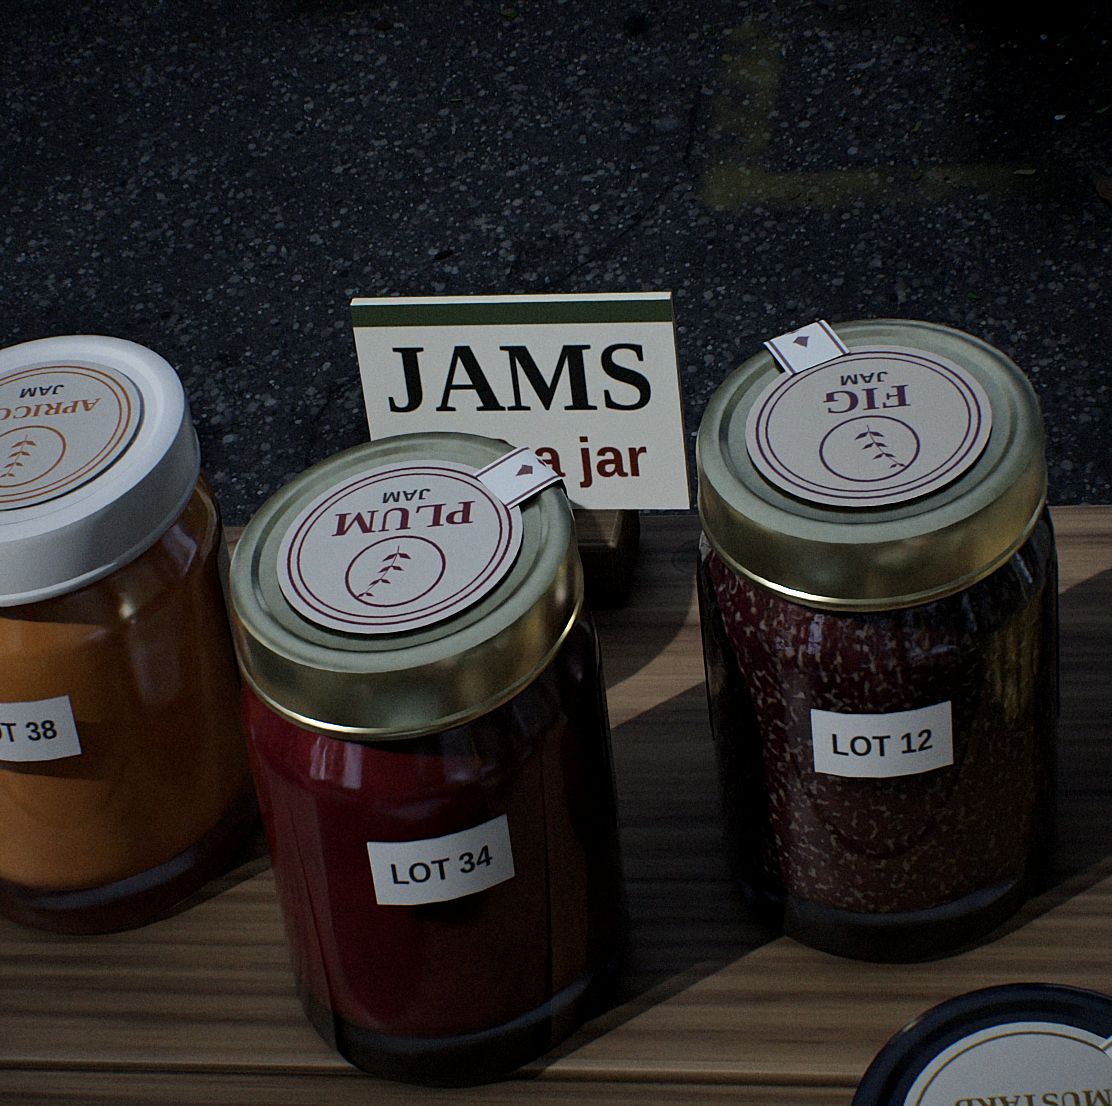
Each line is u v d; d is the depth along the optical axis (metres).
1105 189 2.441
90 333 2.508
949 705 0.468
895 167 2.528
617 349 0.570
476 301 0.572
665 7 2.850
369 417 0.592
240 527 0.636
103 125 2.829
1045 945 0.496
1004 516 0.459
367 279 2.510
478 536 0.469
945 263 2.387
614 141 2.644
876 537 0.453
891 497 0.461
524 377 0.578
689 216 2.513
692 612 0.587
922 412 0.479
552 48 2.816
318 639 0.455
